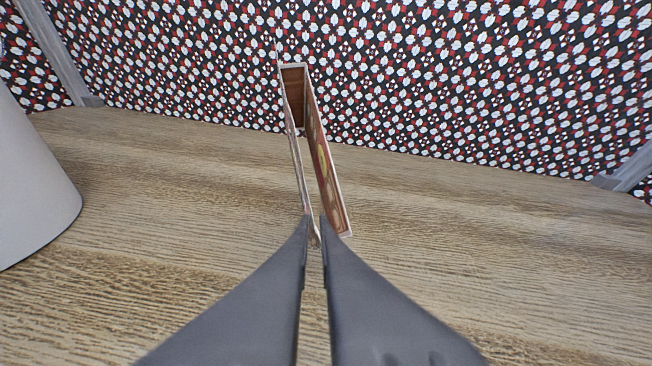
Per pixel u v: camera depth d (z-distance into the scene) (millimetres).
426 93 603
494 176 643
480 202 515
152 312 247
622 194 634
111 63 685
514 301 308
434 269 339
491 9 487
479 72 557
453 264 351
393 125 667
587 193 615
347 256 98
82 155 498
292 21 552
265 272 85
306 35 565
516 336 269
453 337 57
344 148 697
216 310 65
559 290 332
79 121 648
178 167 500
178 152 558
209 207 400
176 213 379
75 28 641
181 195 420
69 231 325
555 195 585
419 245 378
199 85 684
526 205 527
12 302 242
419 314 64
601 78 530
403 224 419
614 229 483
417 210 462
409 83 595
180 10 575
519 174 674
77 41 661
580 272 367
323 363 225
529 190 593
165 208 386
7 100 266
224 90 682
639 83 525
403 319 62
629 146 607
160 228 348
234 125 748
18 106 285
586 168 659
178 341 54
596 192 627
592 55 508
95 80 727
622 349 271
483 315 286
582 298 325
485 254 377
